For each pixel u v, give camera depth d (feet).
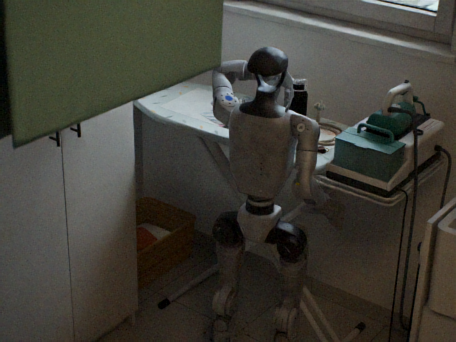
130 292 11.337
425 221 10.925
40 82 4.110
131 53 4.590
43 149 9.288
